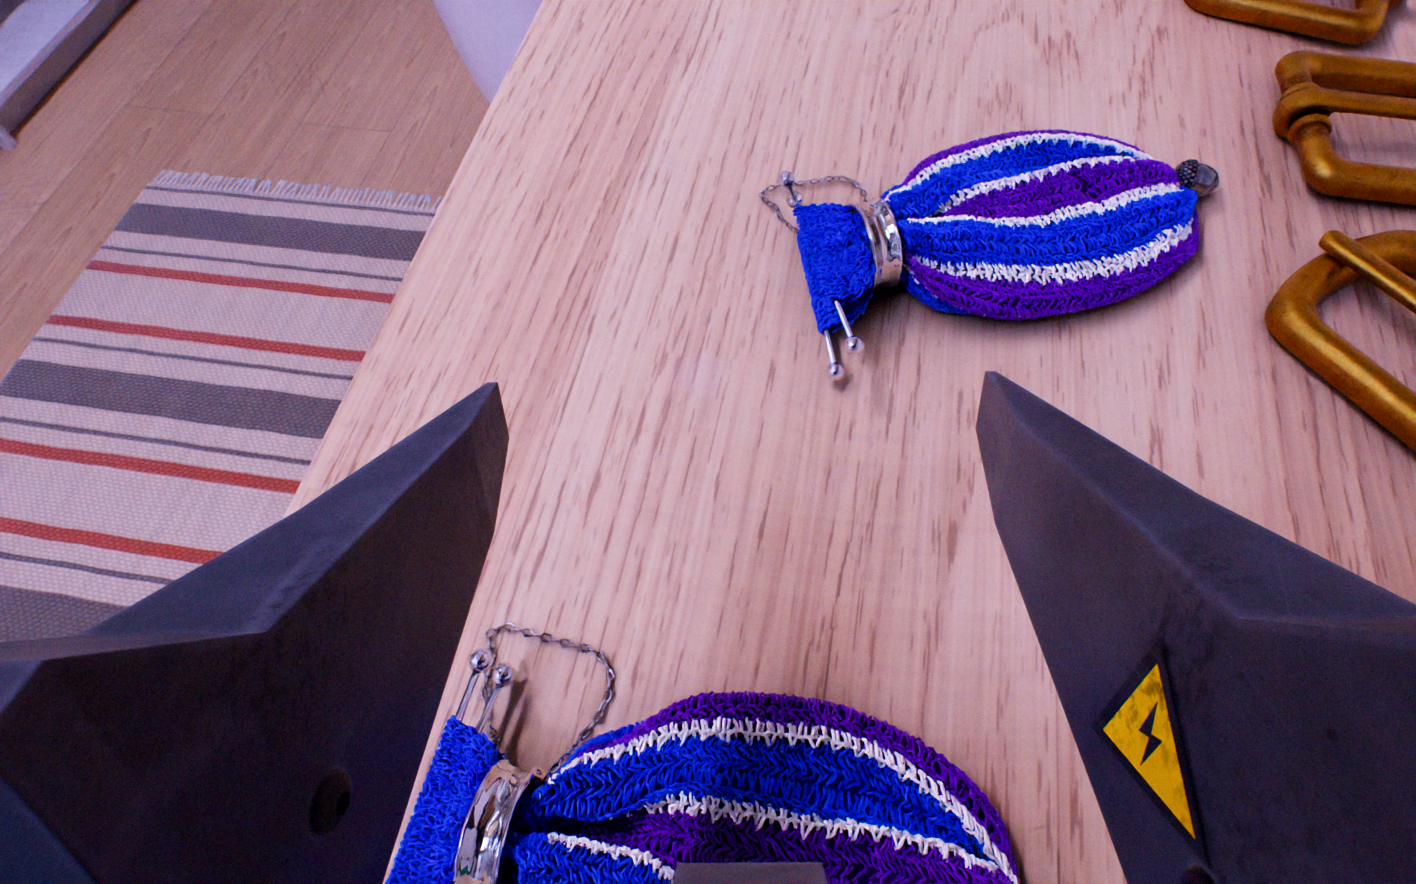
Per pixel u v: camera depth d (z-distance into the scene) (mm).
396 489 97
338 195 1594
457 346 233
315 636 82
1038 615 110
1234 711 74
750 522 201
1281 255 237
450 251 251
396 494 96
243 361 1394
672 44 298
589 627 190
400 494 96
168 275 1502
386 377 228
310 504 95
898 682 181
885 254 218
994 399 119
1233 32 289
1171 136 263
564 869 149
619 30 304
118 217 1593
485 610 193
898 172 260
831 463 209
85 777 57
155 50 1862
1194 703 79
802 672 183
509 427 218
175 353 1410
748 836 157
